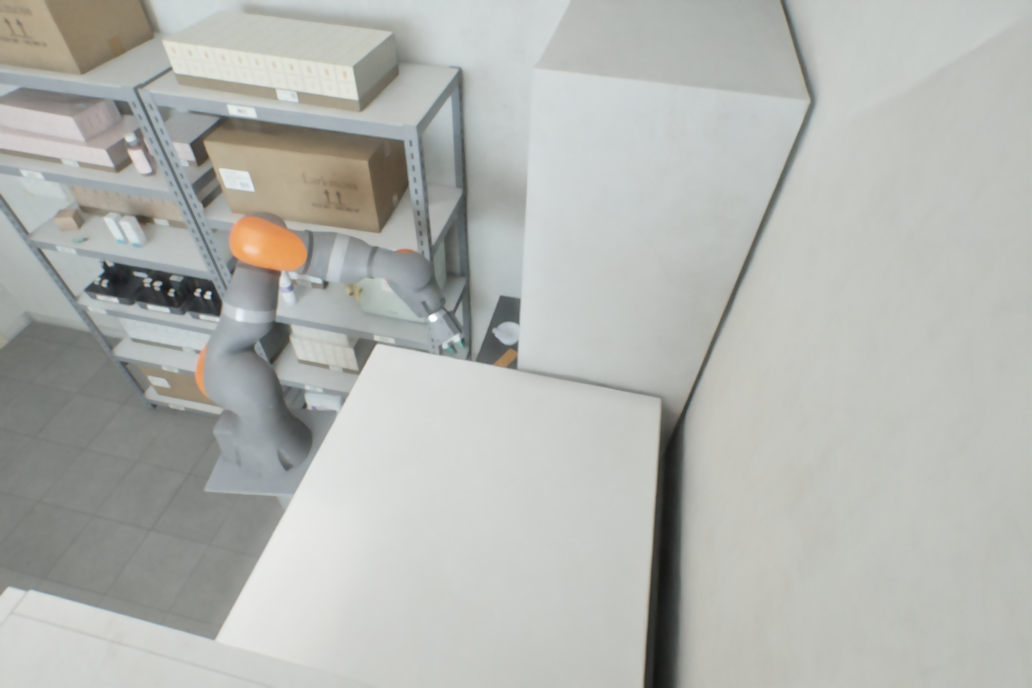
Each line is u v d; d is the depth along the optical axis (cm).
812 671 41.9
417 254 154.2
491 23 169.5
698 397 100.8
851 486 41.3
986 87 34.1
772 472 57.6
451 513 88.2
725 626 63.1
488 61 177.7
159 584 247.2
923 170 39.6
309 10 178.9
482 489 91.2
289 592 79.6
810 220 60.4
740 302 83.7
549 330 100.5
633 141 72.5
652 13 83.8
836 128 57.9
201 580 248.8
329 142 179.4
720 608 66.1
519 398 103.9
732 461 72.5
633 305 92.0
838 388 46.4
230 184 188.7
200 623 236.9
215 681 41.0
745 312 79.8
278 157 177.4
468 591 80.3
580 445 97.4
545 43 170.1
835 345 48.5
